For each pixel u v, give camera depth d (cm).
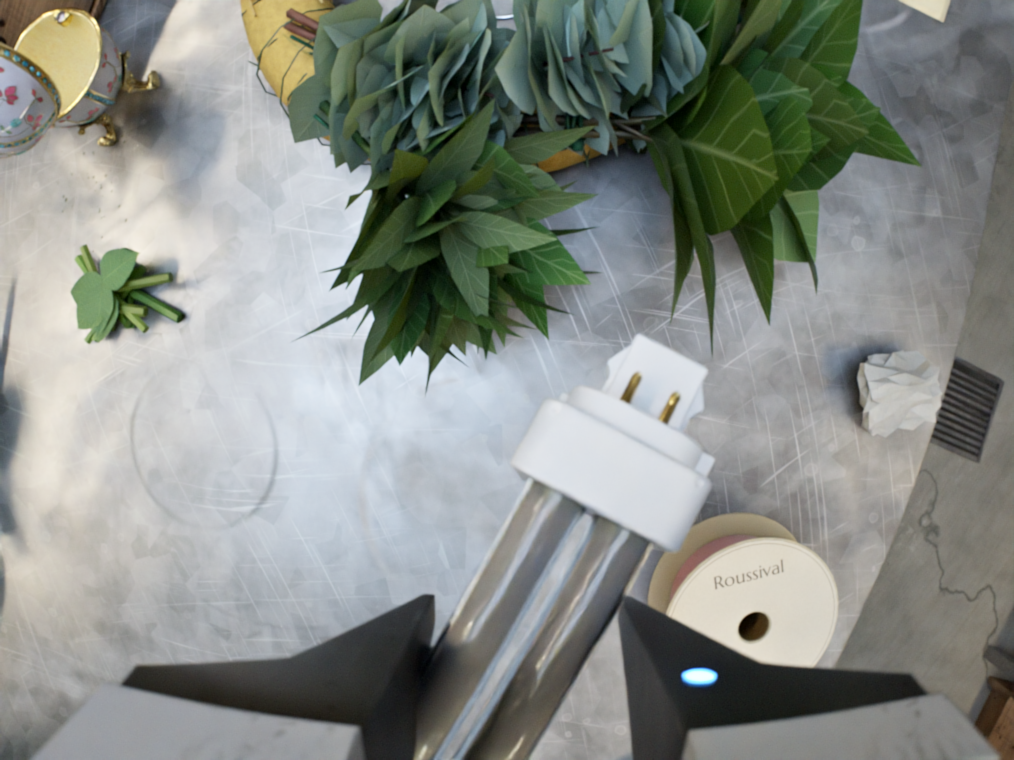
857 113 18.7
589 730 32.4
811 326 30.3
